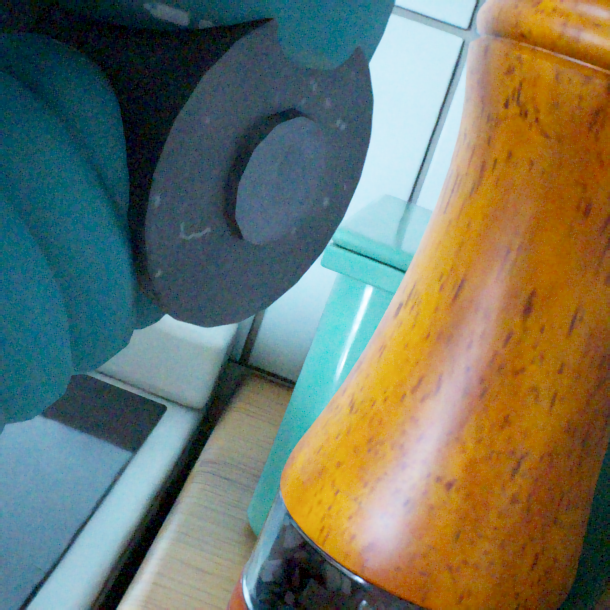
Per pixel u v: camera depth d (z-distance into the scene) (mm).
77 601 219
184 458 342
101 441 300
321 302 373
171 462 307
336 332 237
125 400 336
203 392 346
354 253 228
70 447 290
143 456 303
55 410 311
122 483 282
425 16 345
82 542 244
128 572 289
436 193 354
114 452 295
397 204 305
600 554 220
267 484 252
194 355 344
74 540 243
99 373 358
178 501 271
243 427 331
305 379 244
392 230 248
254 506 255
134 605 213
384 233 239
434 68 345
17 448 279
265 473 254
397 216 277
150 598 217
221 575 235
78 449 290
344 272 228
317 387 240
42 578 221
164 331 345
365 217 254
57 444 289
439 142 351
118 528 257
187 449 346
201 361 343
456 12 339
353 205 363
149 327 346
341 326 236
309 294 374
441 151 351
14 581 216
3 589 211
